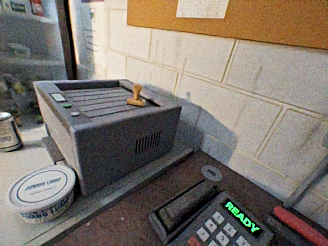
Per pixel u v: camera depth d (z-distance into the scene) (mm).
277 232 386
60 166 388
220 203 373
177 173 510
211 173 535
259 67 441
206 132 628
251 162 527
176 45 614
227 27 459
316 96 376
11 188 319
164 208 342
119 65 933
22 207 291
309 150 410
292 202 445
